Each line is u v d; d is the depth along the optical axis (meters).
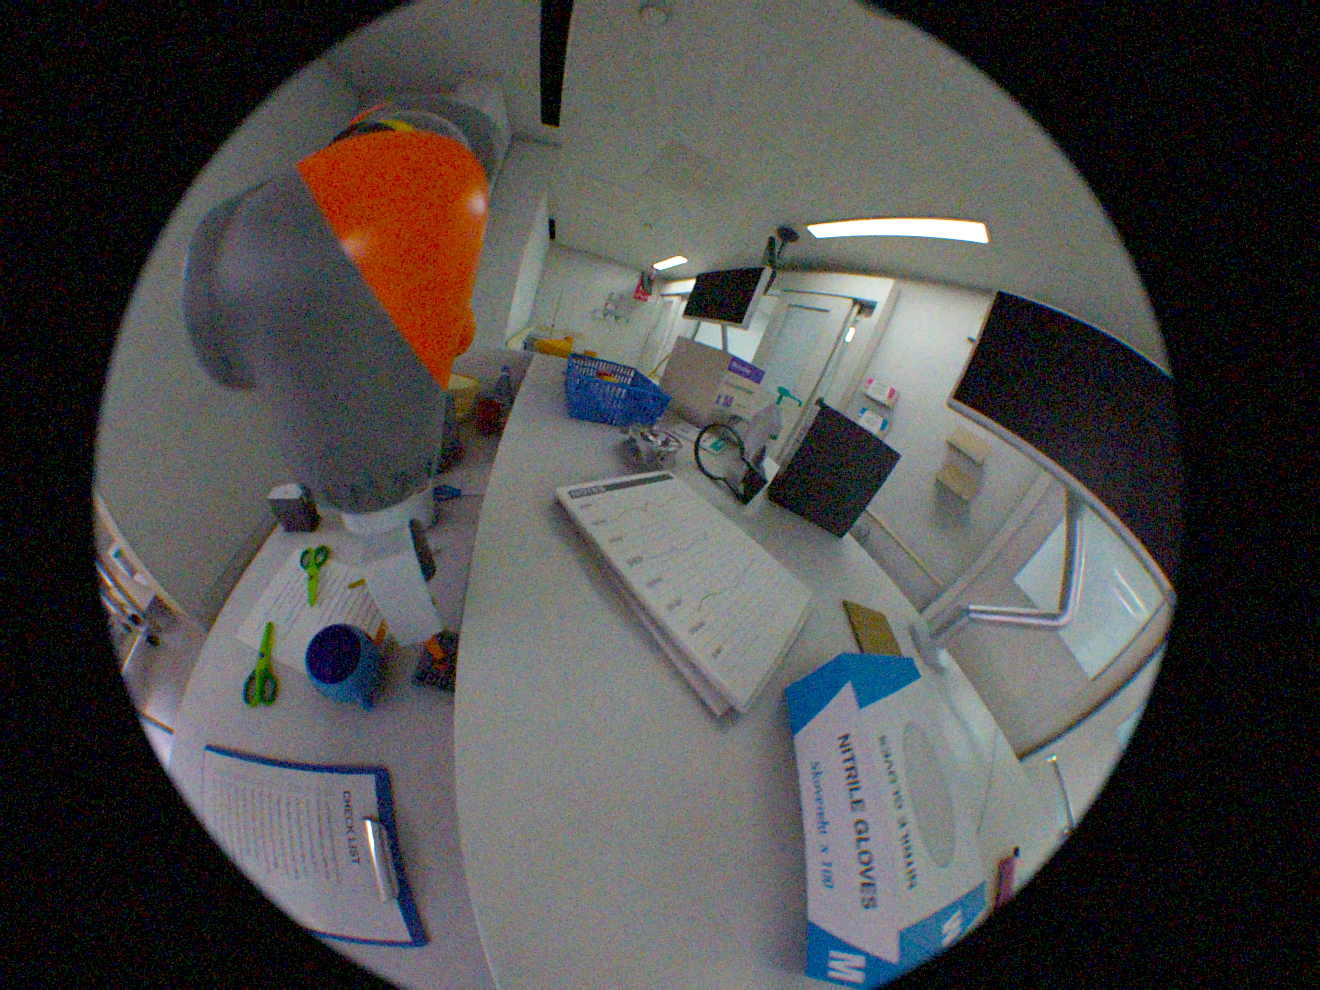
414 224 0.054
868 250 1.075
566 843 0.071
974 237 0.377
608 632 0.196
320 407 0.064
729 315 0.771
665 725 0.145
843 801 0.079
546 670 0.155
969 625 0.210
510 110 0.565
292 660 0.167
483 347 0.933
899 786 0.064
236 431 0.455
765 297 2.455
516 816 0.076
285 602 0.211
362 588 0.313
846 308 1.457
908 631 0.294
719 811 0.099
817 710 0.142
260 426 0.609
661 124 0.685
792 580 0.291
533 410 0.497
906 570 1.196
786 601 0.257
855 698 0.119
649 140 0.843
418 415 0.107
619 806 0.095
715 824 0.092
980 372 0.196
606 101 0.544
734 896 0.051
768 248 1.408
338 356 0.060
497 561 0.212
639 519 0.296
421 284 0.073
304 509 0.301
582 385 0.479
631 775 0.113
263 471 0.670
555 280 4.197
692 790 0.110
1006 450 0.670
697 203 1.498
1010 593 0.579
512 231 1.328
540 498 0.298
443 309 0.091
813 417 0.425
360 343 0.065
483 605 0.176
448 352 0.113
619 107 0.585
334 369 0.061
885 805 0.057
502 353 0.976
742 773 0.122
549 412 0.512
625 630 0.202
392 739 0.182
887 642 0.255
